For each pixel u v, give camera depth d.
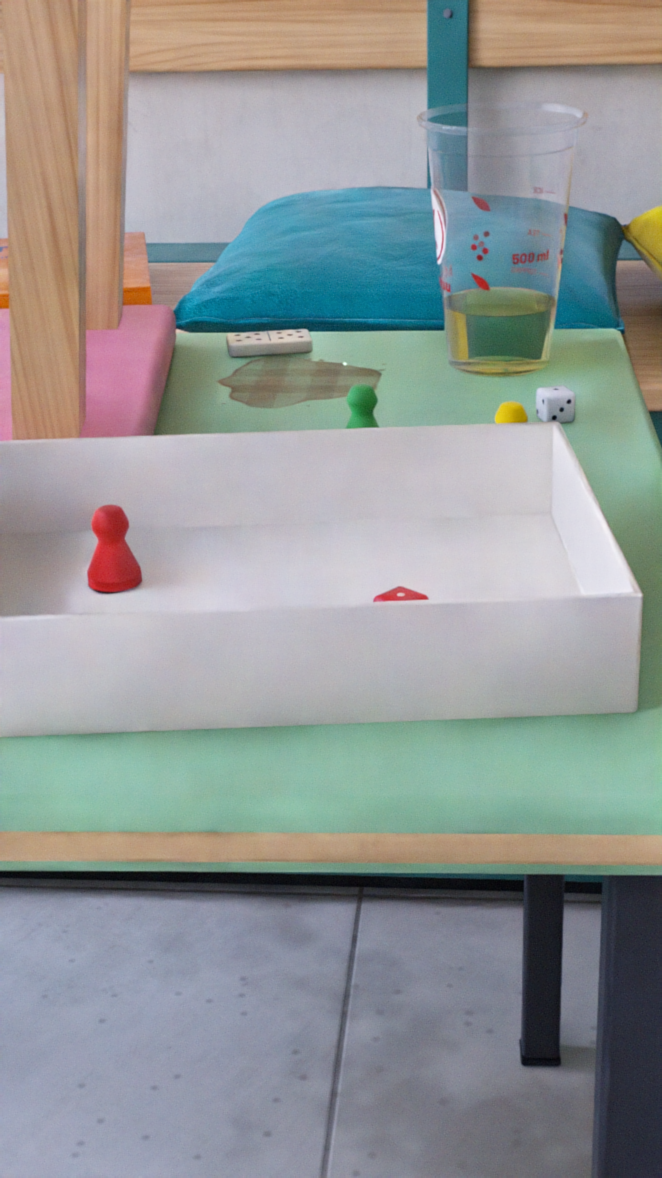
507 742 0.581
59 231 0.750
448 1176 1.104
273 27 1.493
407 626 0.581
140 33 1.505
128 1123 1.156
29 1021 1.257
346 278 1.201
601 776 0.559
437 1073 1.194
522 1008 1.191
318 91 1.536
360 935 1.342
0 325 0.978
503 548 0.725
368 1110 1.162
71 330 0.772
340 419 0.895
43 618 0.575
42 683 0.584
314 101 1.540
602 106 1.521
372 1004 1.264
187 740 0.587
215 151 1.565
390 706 0.593
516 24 1.475
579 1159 1.116
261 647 0.582
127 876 1.415
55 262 0.757
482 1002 1.263
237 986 1.287
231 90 1.542
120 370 0.893
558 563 0.710
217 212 1.586
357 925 1.354
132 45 1.509
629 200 1.551
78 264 0.757
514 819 0.547
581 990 1.273
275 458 0.745
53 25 0.709
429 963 1.307
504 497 0.756
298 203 1.367
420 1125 1.147
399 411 0.904
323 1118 1.156
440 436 0.744
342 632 0.581
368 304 1.193
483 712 0.595
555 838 0.547
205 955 1.323
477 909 1.370
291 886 1.405
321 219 1.302
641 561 0.717
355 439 0.743
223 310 1.205
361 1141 1.135
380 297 1.192
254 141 1.558
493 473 0.751
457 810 0.548
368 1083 1.186
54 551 0.735
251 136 1.557
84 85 0.744
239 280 1.212
